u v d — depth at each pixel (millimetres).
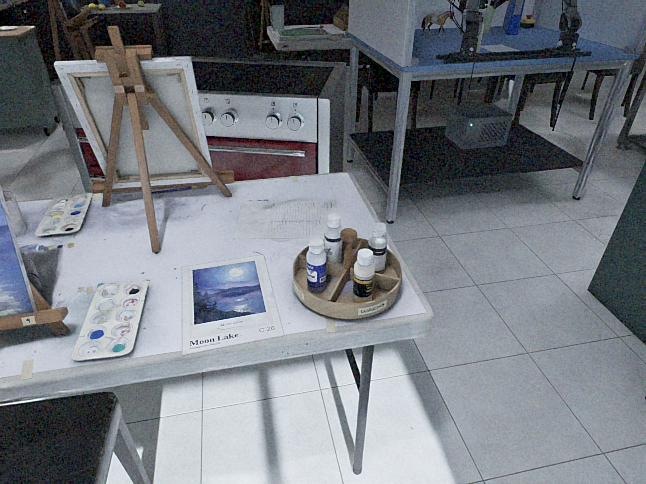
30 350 898
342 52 5773
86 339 904
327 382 1724
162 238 1230
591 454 1491
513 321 2002
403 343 1891
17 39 3344
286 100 1758
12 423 1046
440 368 1785
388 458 1475
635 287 1905
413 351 1855
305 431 1554
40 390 859
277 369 1774
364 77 3647
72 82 1051
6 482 937
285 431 1553
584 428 1571
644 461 1472
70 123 1958
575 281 2236
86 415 1064
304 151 1816
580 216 2755
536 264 2350
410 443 1519
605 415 1612
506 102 4628
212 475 1426
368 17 2500
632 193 1867
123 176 1323
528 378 1745
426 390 1696
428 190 3024
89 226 1278
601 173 3256
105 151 1222
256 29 4392
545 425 1578
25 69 3463
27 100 3587
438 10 2960
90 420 1054
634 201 1862
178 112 1181
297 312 992
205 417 1596
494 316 2028
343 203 1395
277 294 1041
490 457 1480
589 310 2064
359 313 944
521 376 1753
